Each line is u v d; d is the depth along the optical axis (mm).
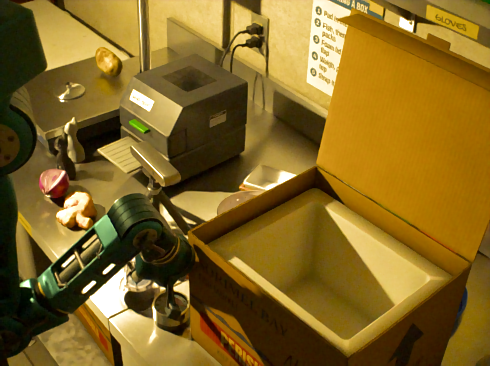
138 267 1146
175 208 1576
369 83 1226
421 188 1197
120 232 1016
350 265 1324
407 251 1228
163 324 1351
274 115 2000
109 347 2072
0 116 821
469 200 1132
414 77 1155
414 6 1115
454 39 1445
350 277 1337
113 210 1033
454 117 1117
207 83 1707
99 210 1643
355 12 1211
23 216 1617
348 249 1312
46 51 2394
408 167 1207
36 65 772
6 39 713
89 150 1835
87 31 2526
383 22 1174
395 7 1470
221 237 1243
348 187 1314
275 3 1856
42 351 2441
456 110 1111
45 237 1561
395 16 1550
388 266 1246
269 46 1941
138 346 1326
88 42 2454
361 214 1314
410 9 1123
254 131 1930
